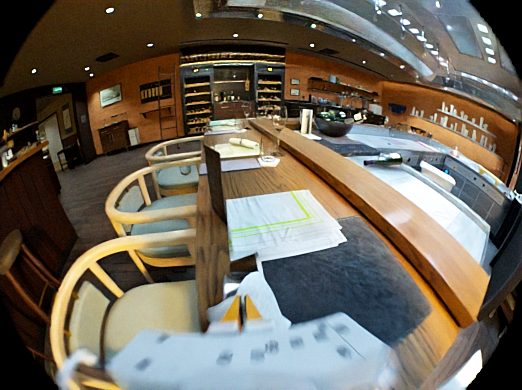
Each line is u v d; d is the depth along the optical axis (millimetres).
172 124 4151
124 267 989
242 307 154
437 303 163
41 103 1420
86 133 3027
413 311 170
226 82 3969
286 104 4483
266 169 656
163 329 378
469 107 1902
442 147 2069
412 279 226
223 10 1128
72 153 3234
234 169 640
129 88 3196
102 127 3210
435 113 3277
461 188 1480
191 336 76
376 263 277
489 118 1267
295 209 434
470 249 280
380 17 917
